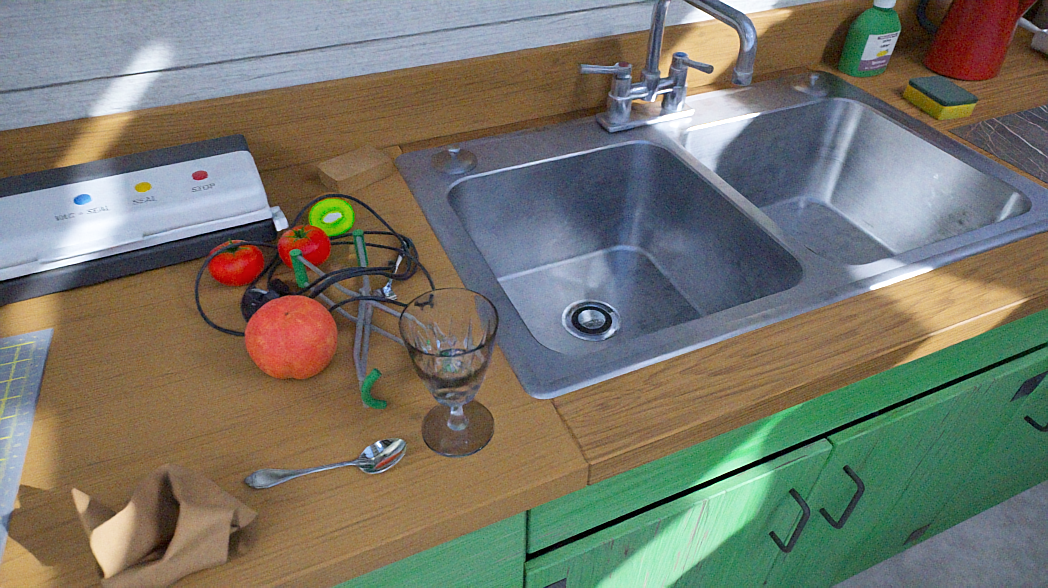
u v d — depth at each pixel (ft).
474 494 1.912
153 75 2.834
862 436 2.968
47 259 2.339
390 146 3.369
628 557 2.734
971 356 3.080
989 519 5.167
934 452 3.525
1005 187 3.181
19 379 2.196
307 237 2.545
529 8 3.303
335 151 3.261
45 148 2.748
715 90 3.905
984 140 3.490
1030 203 3.054
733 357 2.324
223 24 2.810
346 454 2.007
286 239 2.560
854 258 3.760
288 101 3.025
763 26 3.859
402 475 1.955
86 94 2.776
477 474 1.961
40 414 2.104
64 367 2.250
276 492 1.909
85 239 2.405
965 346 2.978
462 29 3.253
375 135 3.295
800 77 4.027
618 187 3.565
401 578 2.102
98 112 2.829
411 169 3.197
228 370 2.249
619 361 2.287
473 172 3.187
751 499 2.893
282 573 1.735
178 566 1.628
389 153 3.323
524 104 3.530
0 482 1.913
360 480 1.941
